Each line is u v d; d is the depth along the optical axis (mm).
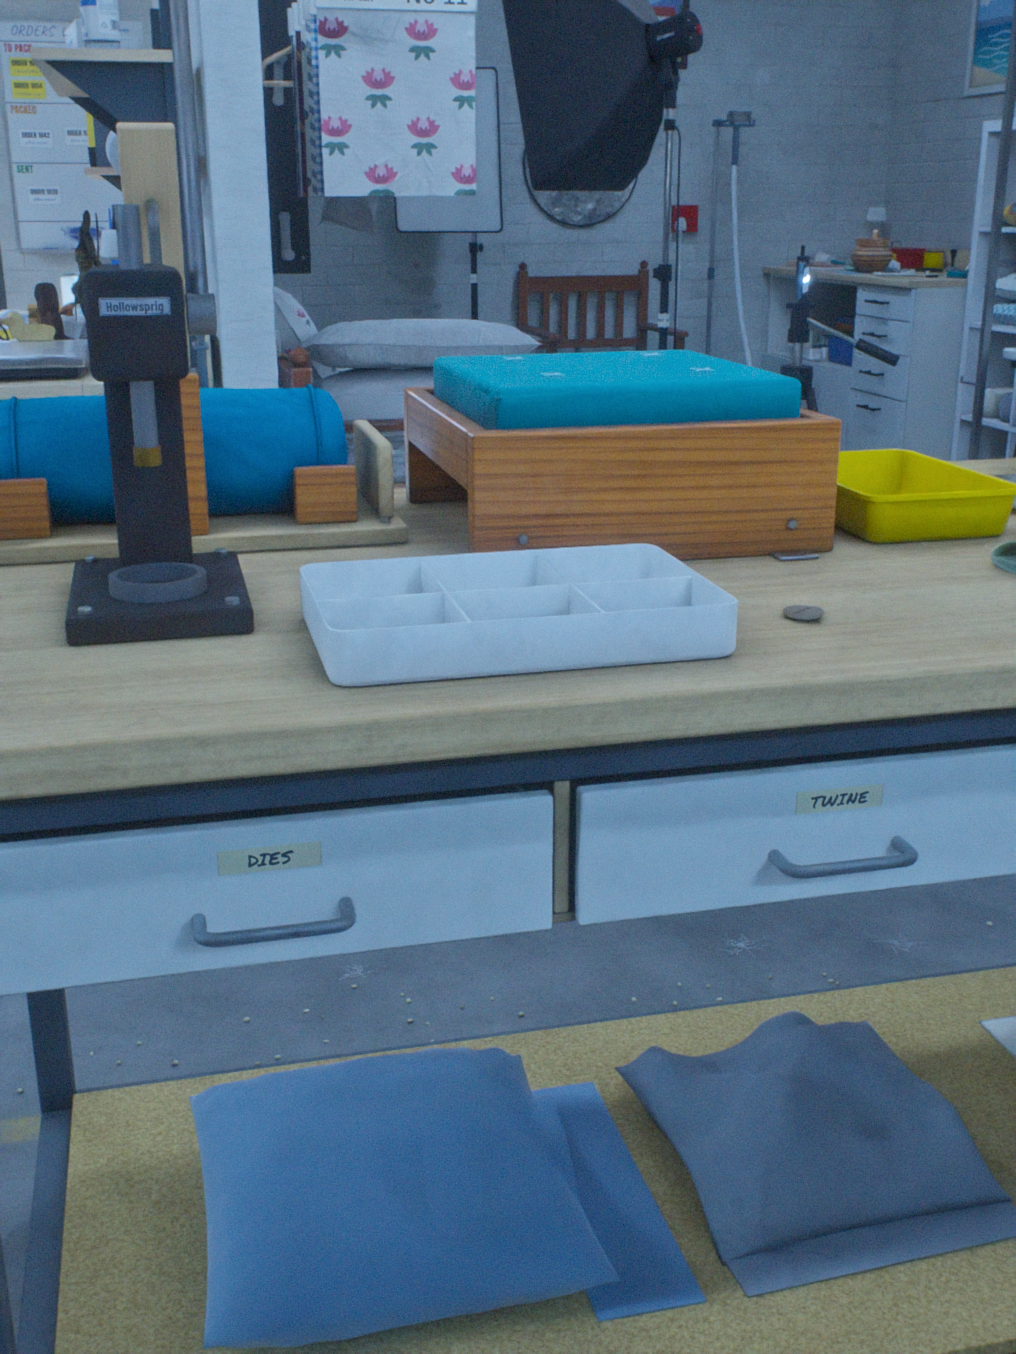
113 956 973
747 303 6919
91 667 1038
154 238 1230
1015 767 1099
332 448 1423
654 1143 1643
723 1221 1490
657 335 6863
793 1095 1557
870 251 6018
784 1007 1919
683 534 1328
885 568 1307
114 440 1162
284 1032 2191
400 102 2751
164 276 1056
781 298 6898
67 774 898
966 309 5598
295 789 981
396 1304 1329
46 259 6135
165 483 1181
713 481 1319
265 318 2662
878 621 1143
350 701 965
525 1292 1354
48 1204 1577
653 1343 1357
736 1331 1371
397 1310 1328
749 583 1258
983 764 1092
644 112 3937
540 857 1027
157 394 1158
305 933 960
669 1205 1542
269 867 979
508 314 6666
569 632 1013
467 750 957
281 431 1407
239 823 972
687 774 1290
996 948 2429
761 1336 1365
